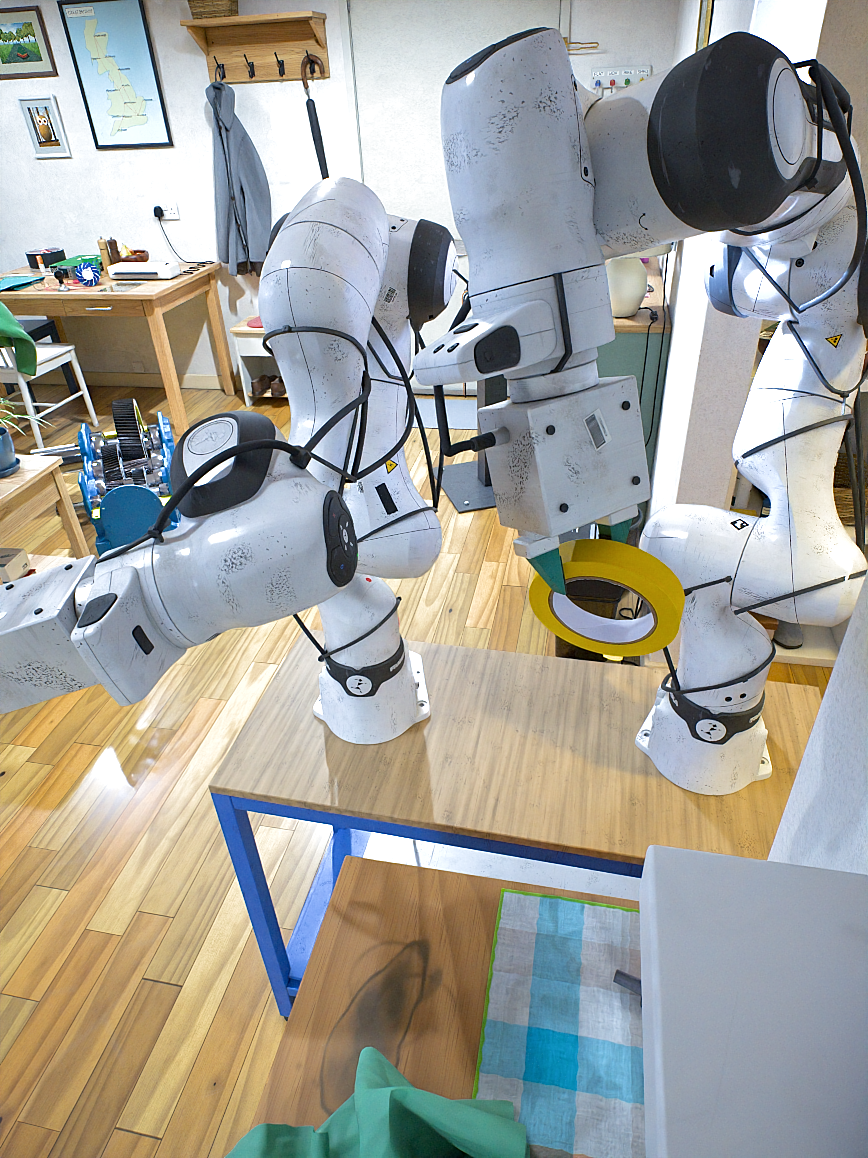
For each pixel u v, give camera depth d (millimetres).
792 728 1111
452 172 442
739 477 2094
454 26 3343
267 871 1735
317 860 1754
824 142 497
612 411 485
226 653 2420
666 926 185
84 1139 1303
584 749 1095
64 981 1539
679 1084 156
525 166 416
